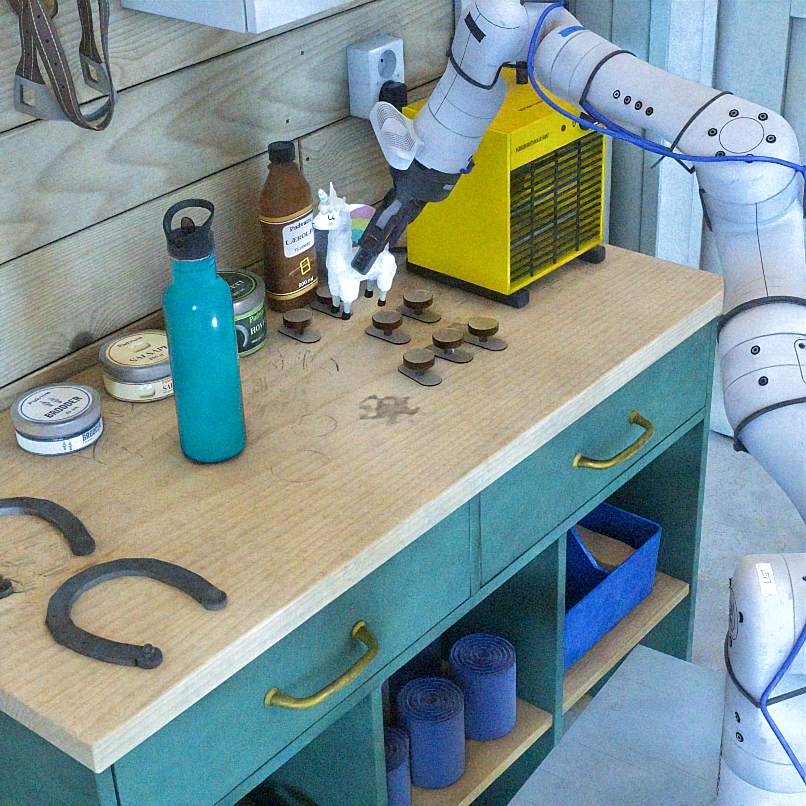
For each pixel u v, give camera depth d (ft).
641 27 10.549
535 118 6.030
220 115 6.131
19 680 4.316
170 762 4.455
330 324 6.210
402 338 6.060
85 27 5.273
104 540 4.910
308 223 6.218
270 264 6.205
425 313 6.249
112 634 4.484
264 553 4.816
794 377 3.949
